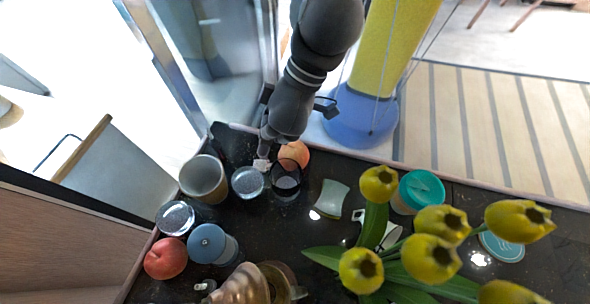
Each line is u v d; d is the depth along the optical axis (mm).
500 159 1612
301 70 297
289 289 352
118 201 860
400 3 1097
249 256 530
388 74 1431
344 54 299
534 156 1622
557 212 578
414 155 1628
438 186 491
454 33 2264
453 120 1770
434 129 1731
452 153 1635
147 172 972
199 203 588
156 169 1022
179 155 1634
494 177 1549
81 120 710
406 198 484
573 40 2190
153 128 1742
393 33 1219
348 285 189
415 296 267
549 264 524
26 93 758
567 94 1882
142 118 1786
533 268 520
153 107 1836
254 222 566
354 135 1537
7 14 2372
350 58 2102
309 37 267
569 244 544
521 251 531
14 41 2186
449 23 2337
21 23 2310
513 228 193
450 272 160
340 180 618
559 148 1652
